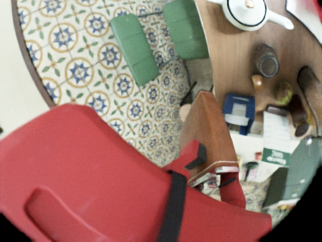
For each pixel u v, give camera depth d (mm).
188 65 1242
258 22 122
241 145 418
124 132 744
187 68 1272
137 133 828
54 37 412
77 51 506
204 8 269
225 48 296
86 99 560
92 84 580
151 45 868
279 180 324
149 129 918
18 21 249
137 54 554
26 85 338
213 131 80
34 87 368
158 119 990
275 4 112
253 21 125
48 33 386
